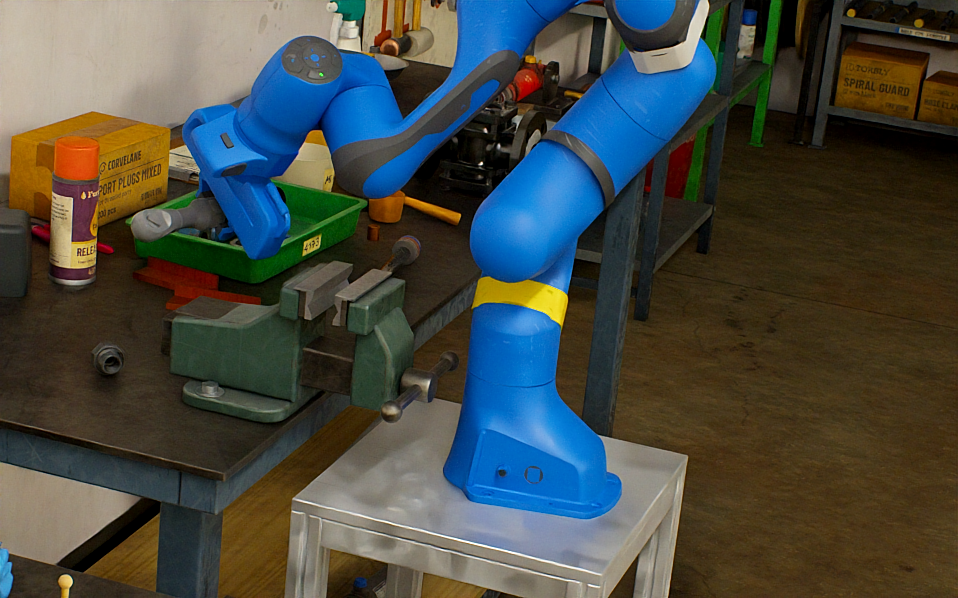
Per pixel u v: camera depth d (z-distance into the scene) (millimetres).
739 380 5534
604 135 2447
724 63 6391
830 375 5640
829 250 6755
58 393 2601
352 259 3221
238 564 3822
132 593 2124
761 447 5106
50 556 3836
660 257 5947
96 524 3991
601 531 2537
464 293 3218
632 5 2336
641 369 5539
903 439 5250
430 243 3338
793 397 5454
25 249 2902
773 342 5849
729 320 5992
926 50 8317
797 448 5123
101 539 4025
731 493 4822
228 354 2606
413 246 3205
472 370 2593
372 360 2544
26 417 2520
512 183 2474
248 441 2518
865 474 5010
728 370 5598
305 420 2674
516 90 4096
